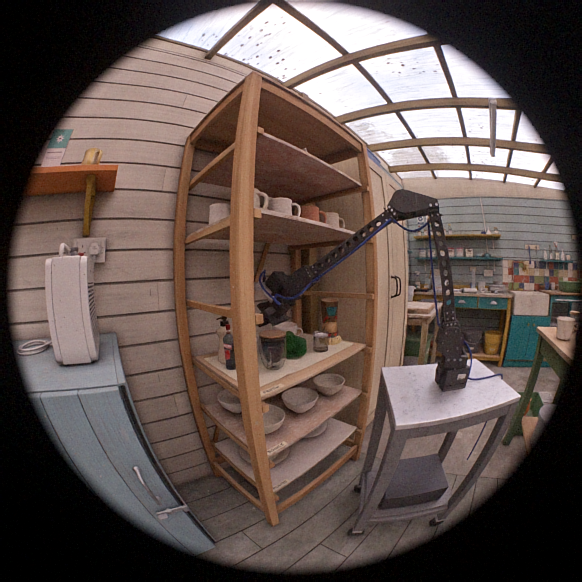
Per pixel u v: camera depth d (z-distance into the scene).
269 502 0.527
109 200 0.586
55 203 0.392
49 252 0.404
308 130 0.826
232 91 0.524
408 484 0.498
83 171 0.364
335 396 0.960
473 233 2.332
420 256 2.823
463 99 0.800
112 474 0.208
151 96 0.583
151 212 0.730
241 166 0.460
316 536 0.468
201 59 0.692
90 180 0.407
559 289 1.166
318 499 0.729
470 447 0.787
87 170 0.372
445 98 0.907
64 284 0.287
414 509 0.404
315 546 0.405
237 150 0.471
